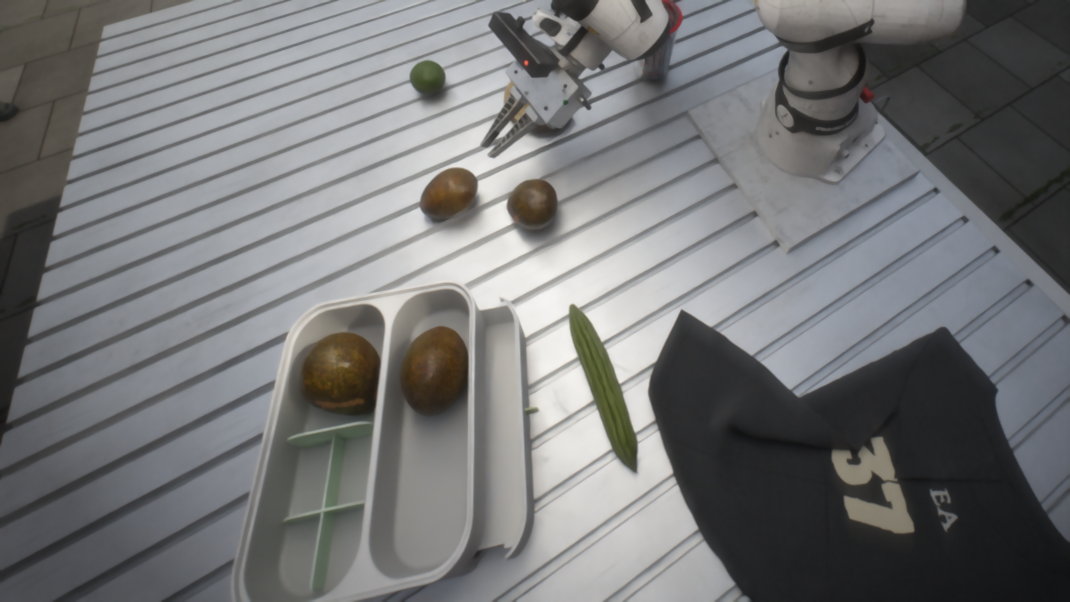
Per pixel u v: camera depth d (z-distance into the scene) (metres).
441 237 0.834
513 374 0.683
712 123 0.954
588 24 0.715
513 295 0.772
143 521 0.608
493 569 0.576
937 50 2.252
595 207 0.864
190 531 0.610
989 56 2.224
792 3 0.657
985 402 0.672
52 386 0.702
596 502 0.613
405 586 0.462
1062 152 1.902
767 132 0.897
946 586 0.560
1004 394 0.679
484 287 0.780
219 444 0.656
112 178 0.916
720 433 0.633
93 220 0.863
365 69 1.080
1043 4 2.438
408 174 0.912
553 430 0.670
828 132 0.807
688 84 1.046
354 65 1.088
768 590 0.553
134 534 0.600
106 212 0.872
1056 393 0.679
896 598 0.555
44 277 0.801
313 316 0.620
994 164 1.873
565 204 0.870
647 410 0.673
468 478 0.516
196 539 0.597
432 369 0.561
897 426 0.656
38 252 1.709
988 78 2.142
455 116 0.995
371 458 0.528
